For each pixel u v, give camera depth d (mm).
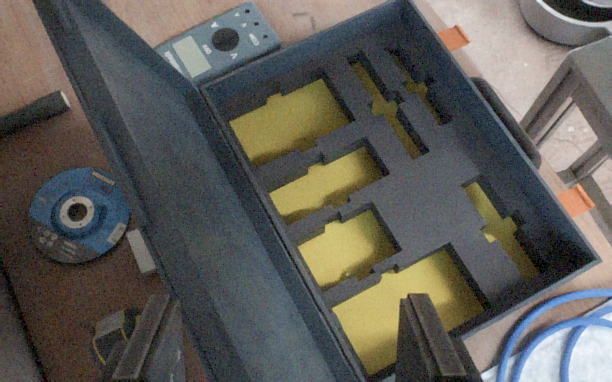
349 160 702
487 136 672
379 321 638
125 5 791
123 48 530
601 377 620
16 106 742
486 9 1760
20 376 587
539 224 643
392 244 663
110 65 463
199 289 326
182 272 330
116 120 362
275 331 461
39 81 754
